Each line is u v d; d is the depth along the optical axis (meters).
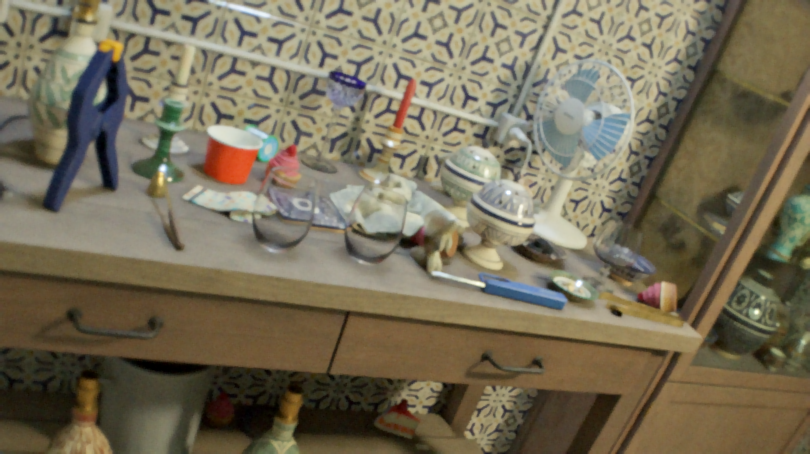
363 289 1.030
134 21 1.191
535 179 1.770
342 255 1.099
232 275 0.929
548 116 1.547
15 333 0.856
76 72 0.932
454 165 1.392
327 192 1.321
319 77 1.389
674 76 1.761
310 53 1.368
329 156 1.513
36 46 1.137
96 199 0.947
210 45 1.263
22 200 0.864
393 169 1.595
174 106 1.048
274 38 1.320
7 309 0.834
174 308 0.939
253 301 0.986
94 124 0.867
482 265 1.288
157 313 0.932
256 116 1.395
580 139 1.602
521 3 1.486
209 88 1.323
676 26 1.676
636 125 1.802
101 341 0.918
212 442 1.591
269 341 1.035
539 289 1.234
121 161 1.092
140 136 1.218
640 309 1.421
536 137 1.622
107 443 1.143
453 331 1.172
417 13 1.409
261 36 1.308
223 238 0.994
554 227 1.607
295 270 0.994
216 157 1.153
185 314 0.952
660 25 1.657
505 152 1.690
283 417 1.270
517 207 1.231
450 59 1.497
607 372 1.396
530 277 1.338
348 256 1.104
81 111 0.829
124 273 0.861
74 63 0.928
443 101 1.549
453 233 1.221
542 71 1.604
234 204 1.073
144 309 0.921
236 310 0.983
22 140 1.020
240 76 1.335
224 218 1.053
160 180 1.019
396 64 1.456
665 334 1.376
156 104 1.295
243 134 1.219
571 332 1.261
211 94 1.331
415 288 1.096
